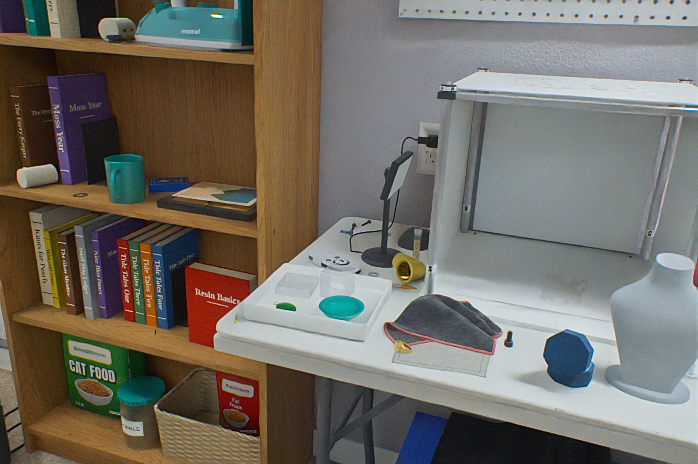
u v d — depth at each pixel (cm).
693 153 96.3
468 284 104.7
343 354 83.9
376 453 162.6
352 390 159.7
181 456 153.4
